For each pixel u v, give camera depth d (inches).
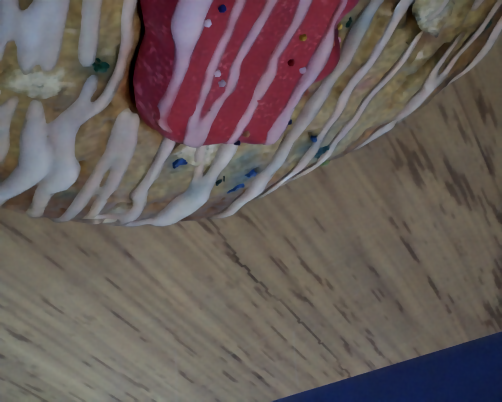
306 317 9.51
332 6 5.39
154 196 6.58
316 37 5.52
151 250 7.89
